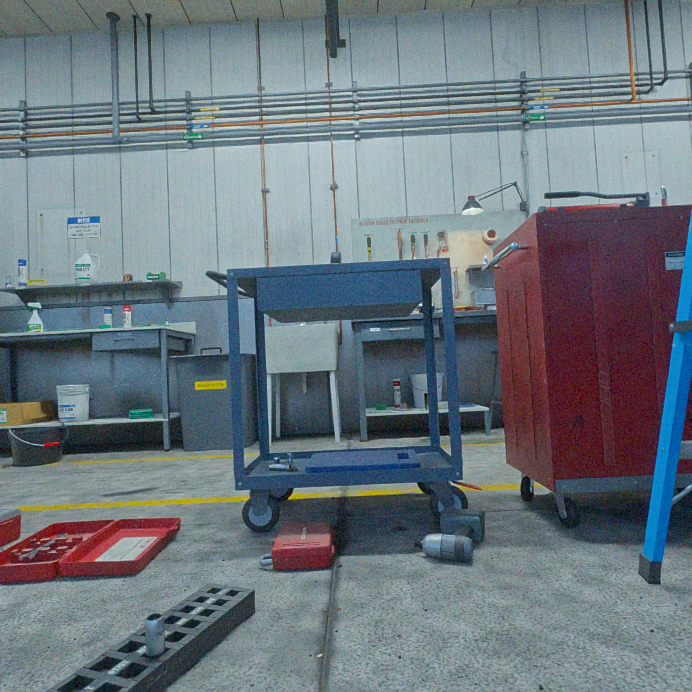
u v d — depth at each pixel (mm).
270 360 3494
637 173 4111
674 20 4169
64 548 1410
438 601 1062
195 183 4168
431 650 881
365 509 1785
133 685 743
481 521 1422
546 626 941
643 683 764
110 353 4109
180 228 4151
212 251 4137
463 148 4145
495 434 3489
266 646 920
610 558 1244
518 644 886
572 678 784
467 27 4195
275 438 3854
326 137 4169
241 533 1583
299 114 4182
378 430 4037
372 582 1173
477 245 4069
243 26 4228
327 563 1270
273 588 1166
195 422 3397
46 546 1452
